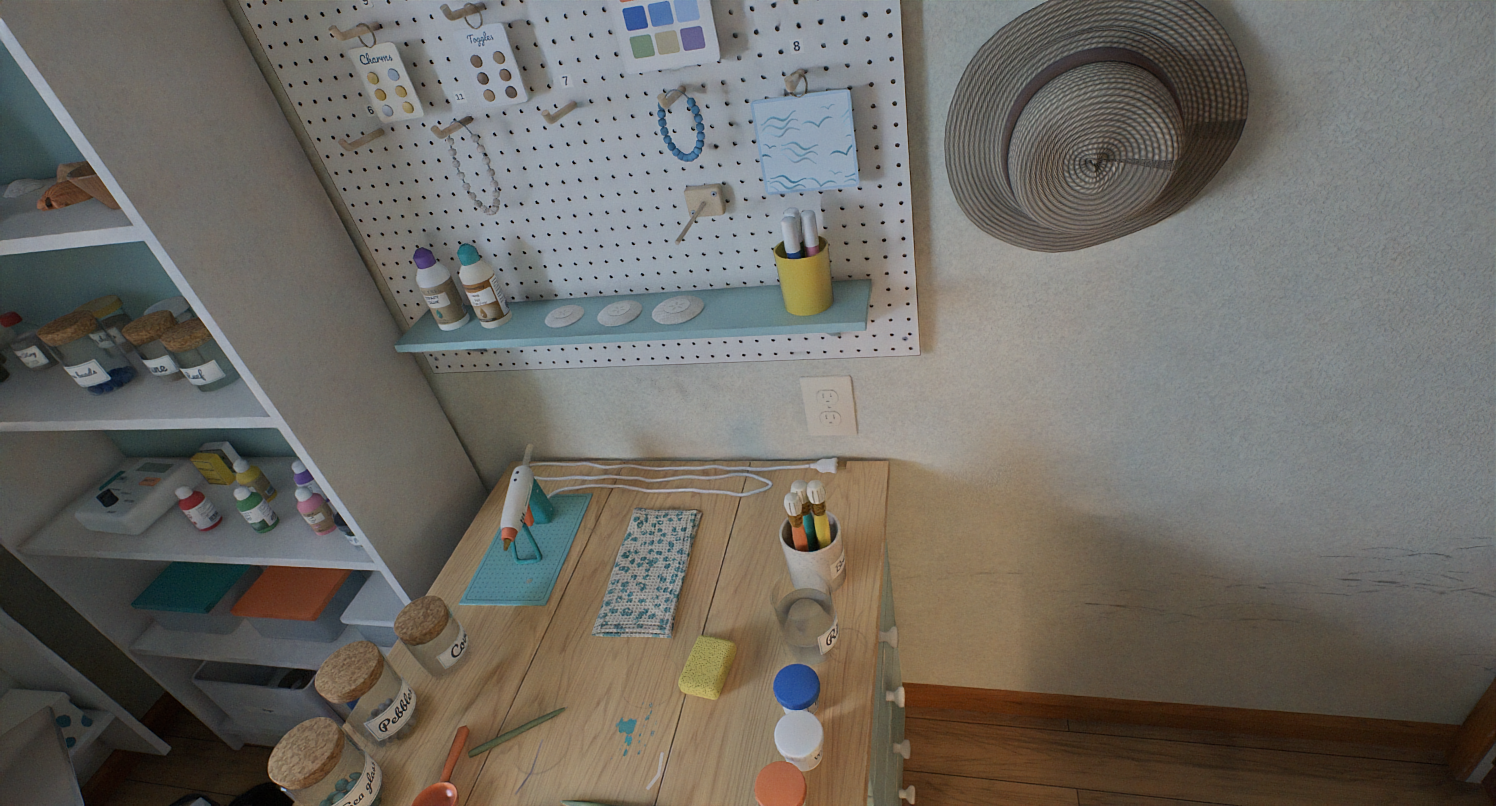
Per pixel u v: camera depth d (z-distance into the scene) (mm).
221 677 1856
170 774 1938
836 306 1016
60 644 1830
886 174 963
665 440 1367
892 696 1241
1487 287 924
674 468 1351
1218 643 1408
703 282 1117
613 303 1130
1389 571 1224
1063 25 807
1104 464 1205
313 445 1127
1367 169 870
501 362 1298
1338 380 1038
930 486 1308
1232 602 1336
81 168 1001
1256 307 997
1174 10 785
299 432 1104
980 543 1370
